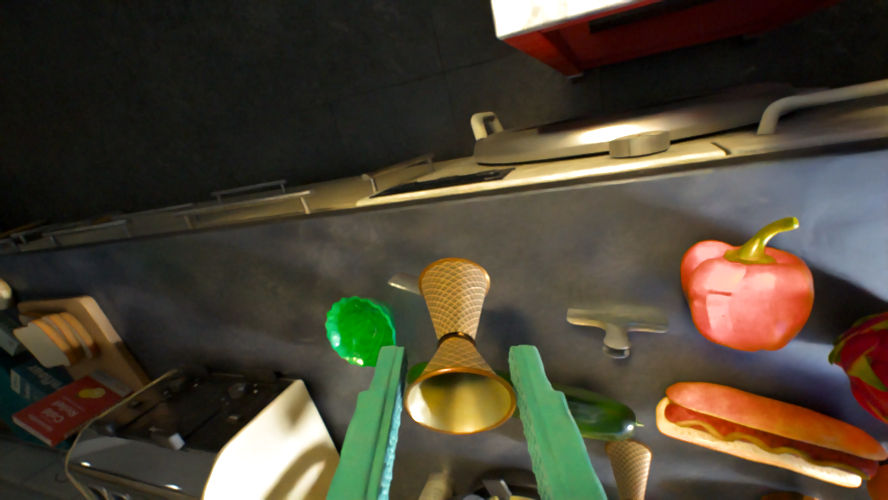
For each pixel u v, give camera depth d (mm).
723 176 290
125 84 1597
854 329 281
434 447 549
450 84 1177
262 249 487
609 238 339
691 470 420
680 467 423
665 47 811
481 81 1145
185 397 577
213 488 434
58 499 901
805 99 364
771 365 341
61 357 699
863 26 843
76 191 2024
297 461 544
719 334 278
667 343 364
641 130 492
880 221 272
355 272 453
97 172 1901
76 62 1631
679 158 372
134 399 601
